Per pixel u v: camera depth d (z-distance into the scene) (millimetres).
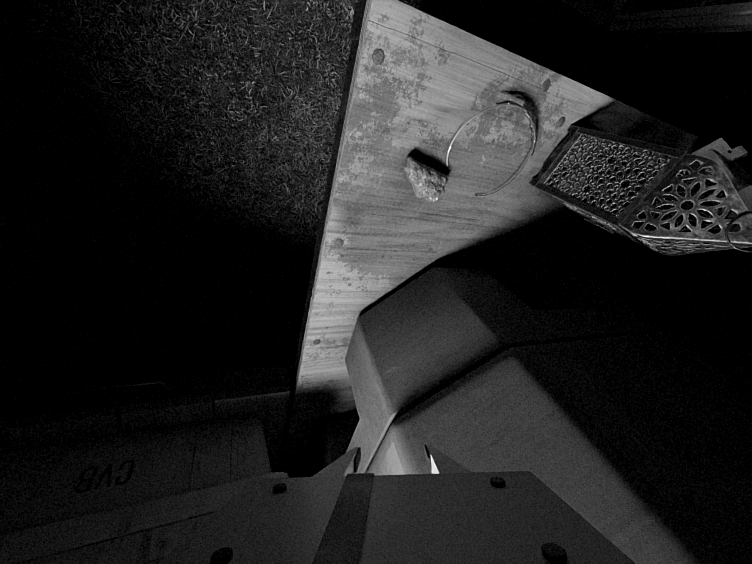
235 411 641
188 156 823
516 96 426
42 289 910
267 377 677
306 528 100
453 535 91
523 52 952
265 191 943
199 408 600
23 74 647
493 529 93
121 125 735
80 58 654
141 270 958
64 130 718
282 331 1328
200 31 697
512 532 91
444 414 377
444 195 486
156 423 585
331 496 121
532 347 397
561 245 666
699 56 1163
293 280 1162
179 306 1082
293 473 908
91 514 443
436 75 376
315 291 519
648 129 544
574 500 275
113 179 805
